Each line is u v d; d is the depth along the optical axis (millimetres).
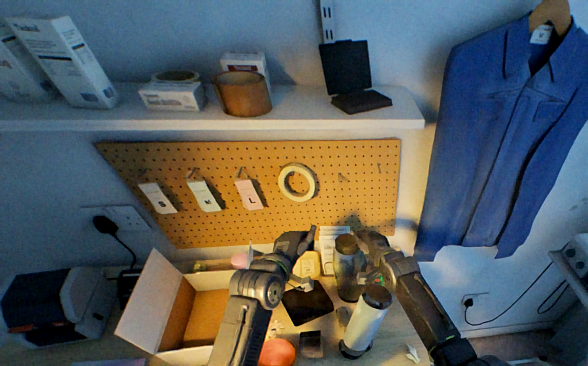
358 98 594
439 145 769
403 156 846
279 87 638
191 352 727
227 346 435
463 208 974
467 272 1356
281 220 936
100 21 538
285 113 554
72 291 749
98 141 692
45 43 444
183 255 1007
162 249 973
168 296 792
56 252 917
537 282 1528
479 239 1117
